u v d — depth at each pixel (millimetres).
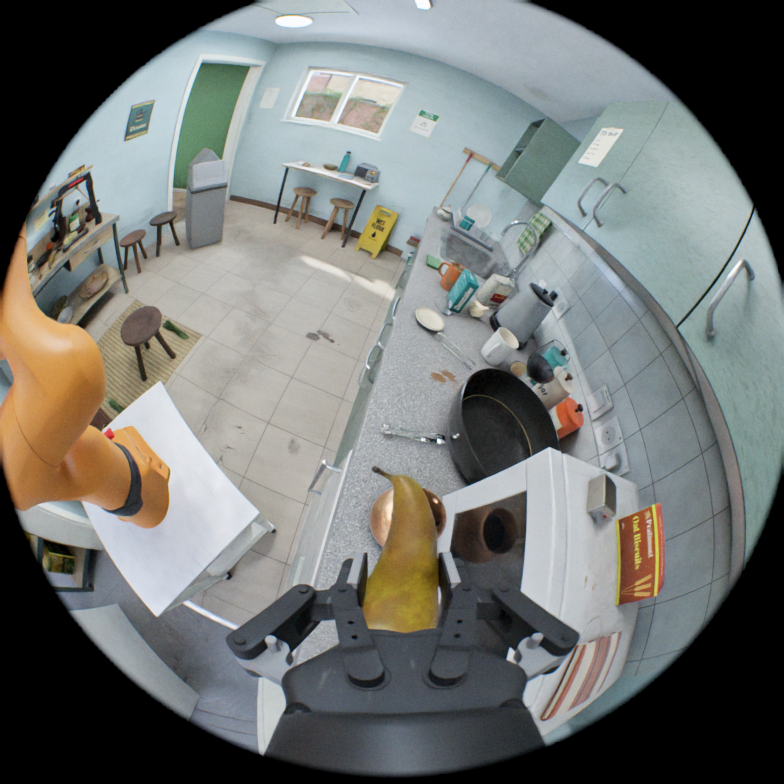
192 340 1339
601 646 99
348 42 820
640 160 218
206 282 1631
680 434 305
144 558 228
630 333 546
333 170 2127
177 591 228
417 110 1553
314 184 2347
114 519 228
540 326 983
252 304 1700
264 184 2343
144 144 652
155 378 1097
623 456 452
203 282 1618
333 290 2116
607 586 177
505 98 1216
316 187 2376
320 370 1631
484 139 1671
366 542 378
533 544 223
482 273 1590
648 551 165
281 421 1345
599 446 545
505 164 1372
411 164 2059
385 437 510
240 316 1602
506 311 876
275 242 2232
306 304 1906
